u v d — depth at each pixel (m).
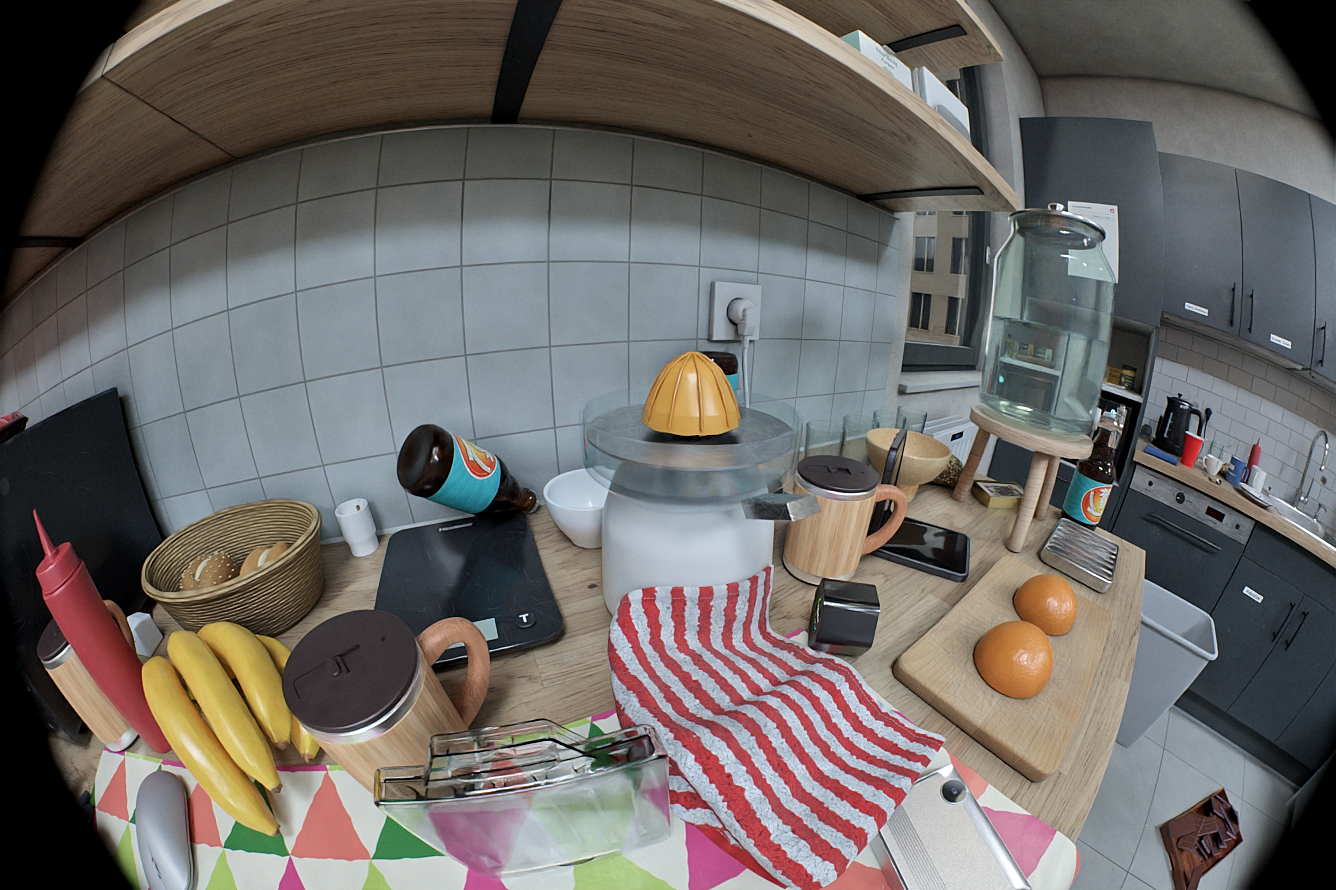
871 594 0.275
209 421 0.232
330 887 0.059
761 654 0.277
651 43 0.213
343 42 0.106
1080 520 0.411
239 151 0.149
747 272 0.542
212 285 0.194
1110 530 0.963
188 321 0.184
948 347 1.095
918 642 0.268
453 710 0.163
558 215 0.393
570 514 0.376
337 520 0.360
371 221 0.289
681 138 0.427
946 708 0.210
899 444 0.390
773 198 0.520
